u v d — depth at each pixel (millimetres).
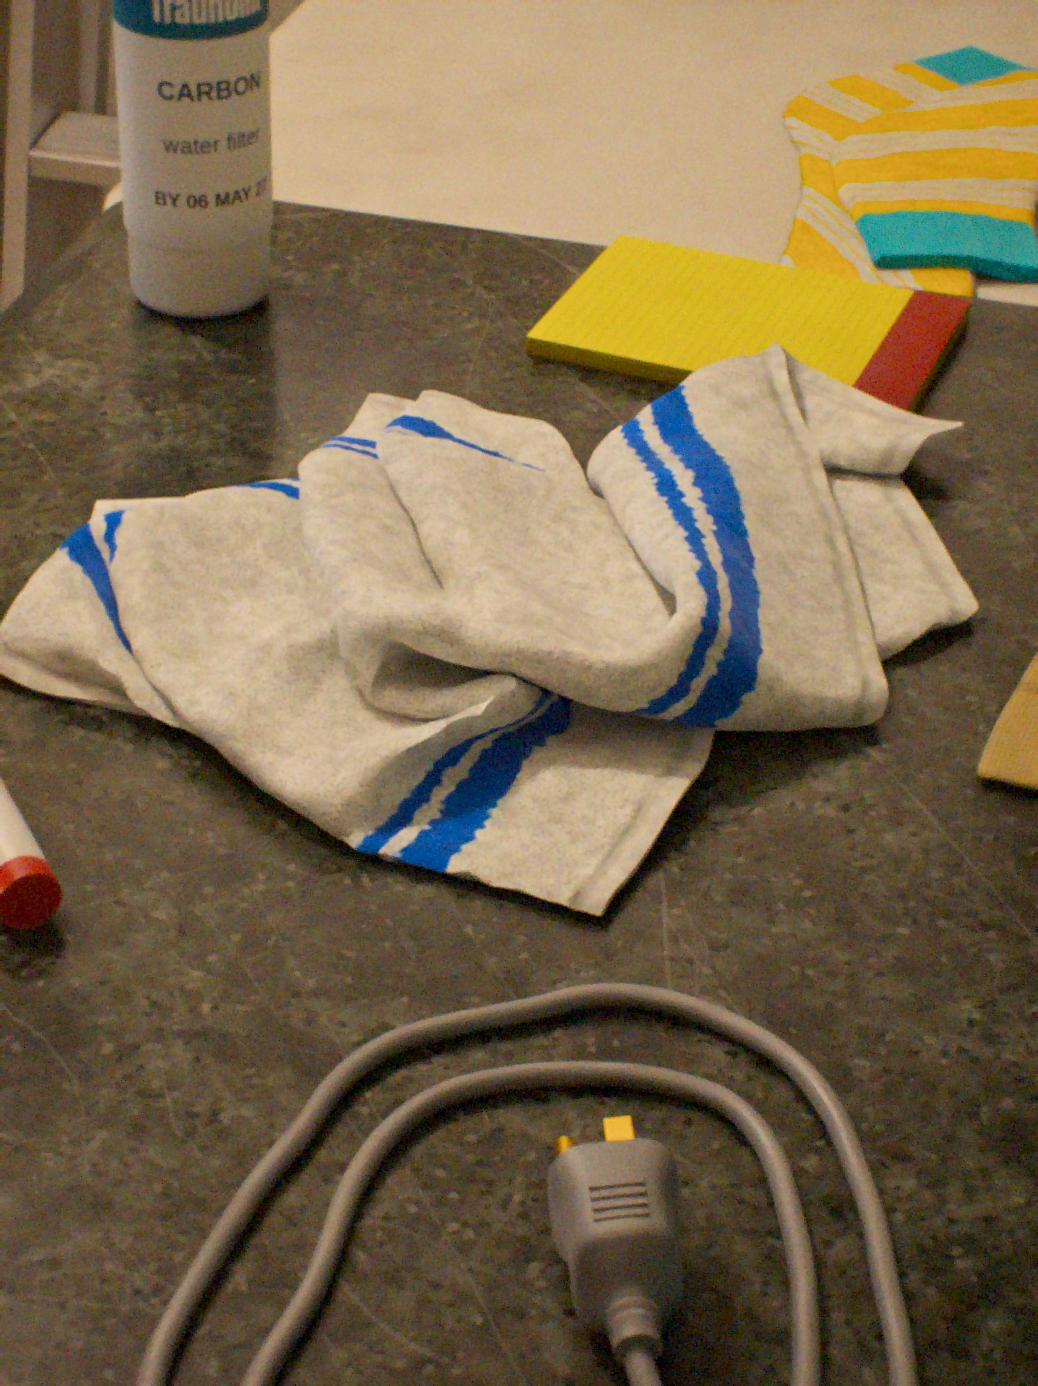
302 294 976
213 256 937
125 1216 577
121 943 656
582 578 779
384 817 692
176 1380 539
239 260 943
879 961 660
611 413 904
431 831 691
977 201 1189
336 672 731
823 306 964
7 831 665
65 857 684
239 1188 579
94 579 768
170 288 944
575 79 1340
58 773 715
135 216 936
